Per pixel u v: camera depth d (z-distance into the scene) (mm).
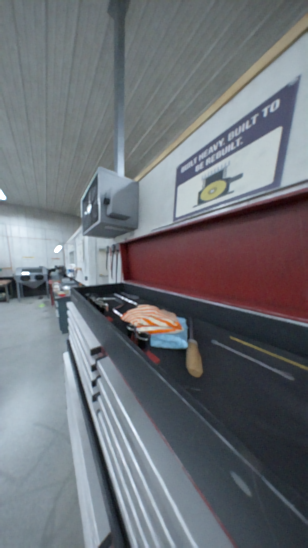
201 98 1404
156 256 618
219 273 405
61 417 934
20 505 595
